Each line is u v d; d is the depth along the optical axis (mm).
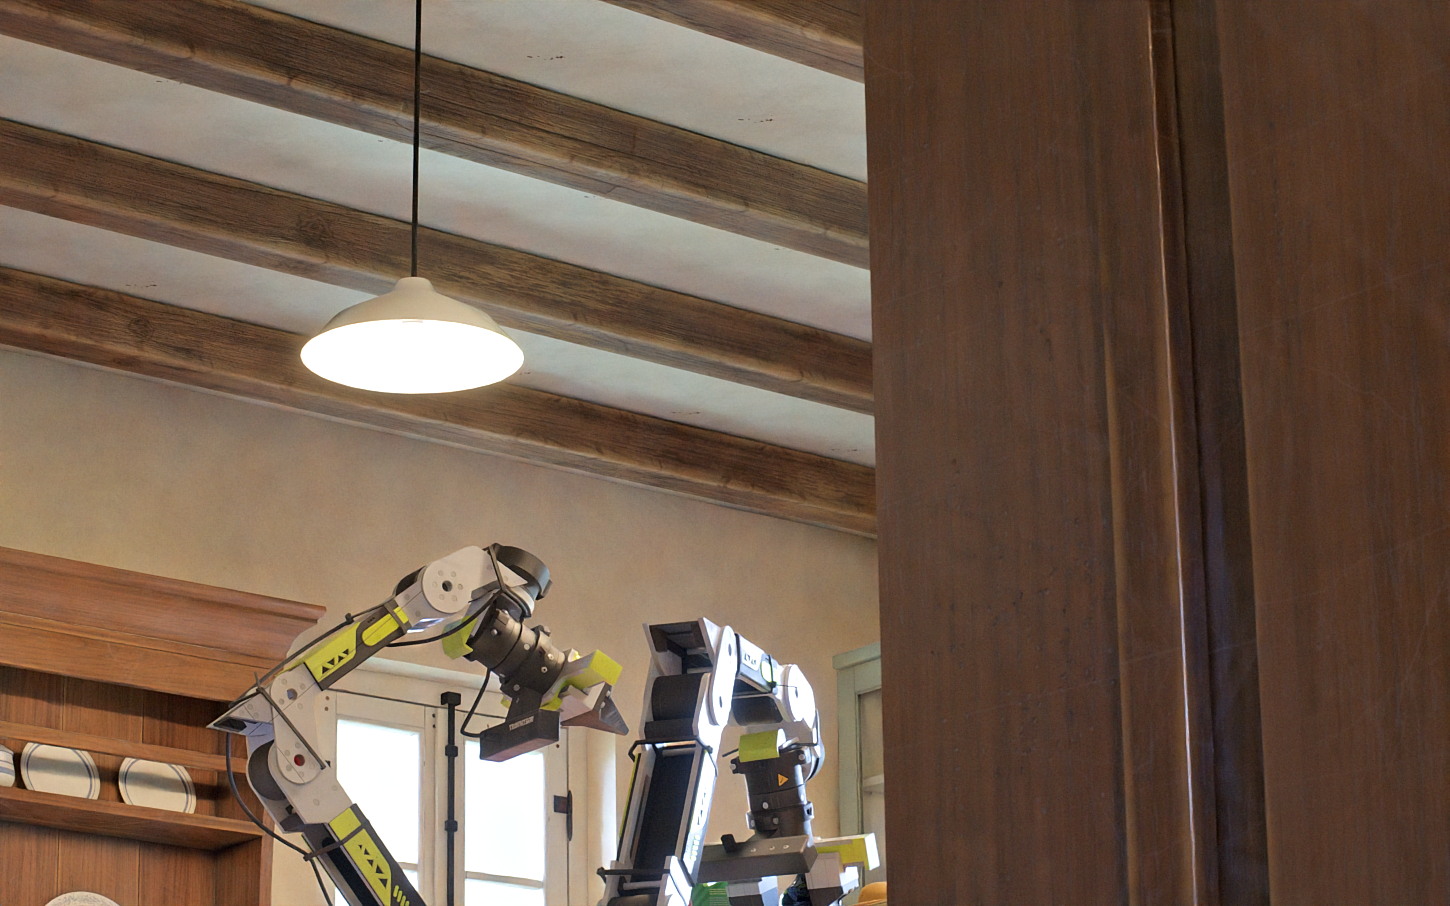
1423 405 1075
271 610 6369
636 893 3153
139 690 6422
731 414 6855
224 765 6296
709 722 3248
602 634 7155
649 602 7253
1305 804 1087
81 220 5535
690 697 3250
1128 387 1215
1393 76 1109
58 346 6099
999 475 1279
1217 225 1212
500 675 3552
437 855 6868
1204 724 1168
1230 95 1170
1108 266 1233
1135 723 1183
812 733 3545
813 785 7410
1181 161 1232
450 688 6998
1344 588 1089
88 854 6271
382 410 6460
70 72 5250
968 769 1264
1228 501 1185
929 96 1349
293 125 5463
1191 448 1197
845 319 6347
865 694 7321
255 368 6294
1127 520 1203
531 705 3545
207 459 6660
